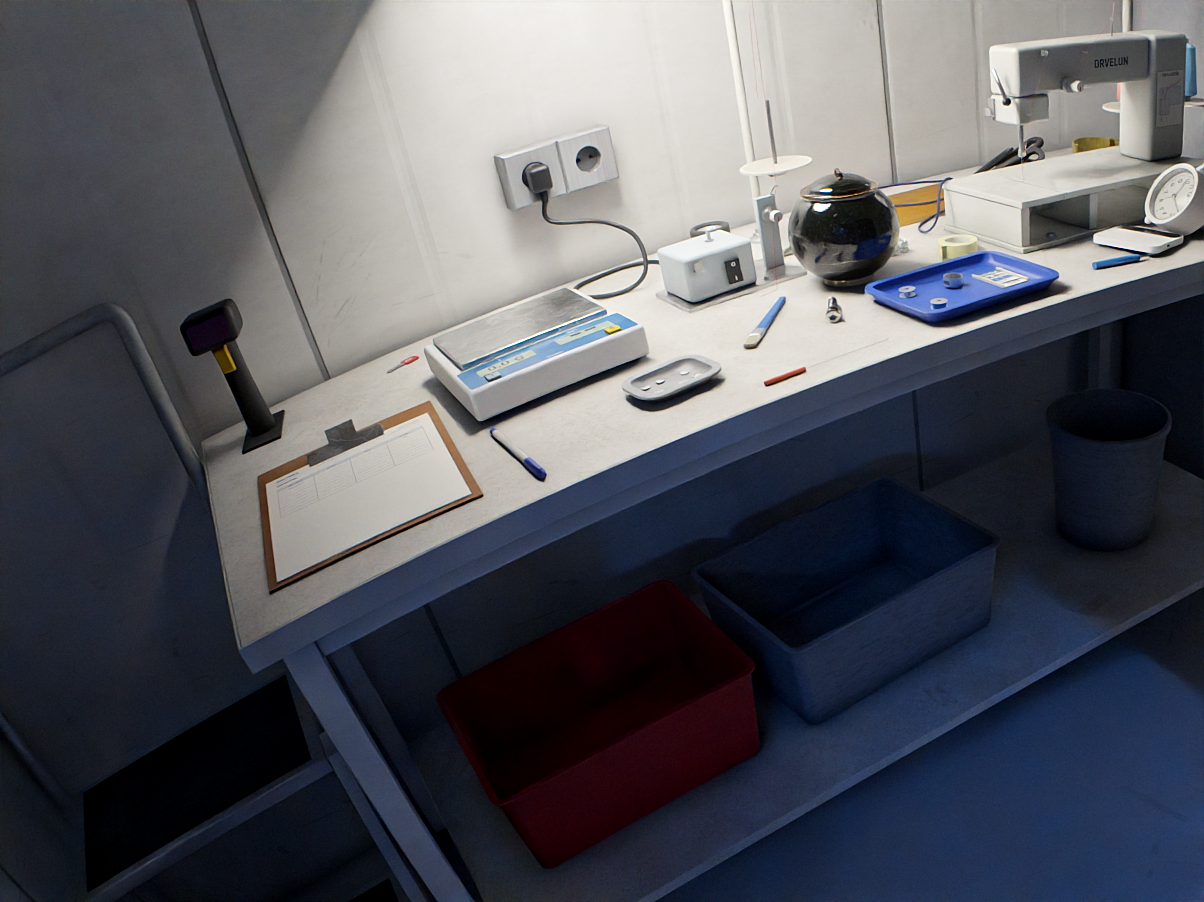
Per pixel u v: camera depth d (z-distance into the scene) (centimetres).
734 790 148.8
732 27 115.5
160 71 84.3
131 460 110.6
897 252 129.1
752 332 111.6
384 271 119.0
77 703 122.7
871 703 159.4
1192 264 122.9
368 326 122.3
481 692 147.6
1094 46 117.7
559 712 158.4
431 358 110.5
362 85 101.3
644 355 111.9
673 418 98.9
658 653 164.3
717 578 162.4
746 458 176.8
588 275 138.3
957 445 205.7
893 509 176.7
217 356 99.7
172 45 83.3
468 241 123.9
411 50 102.1
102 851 113.6
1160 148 135.0
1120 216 136.2
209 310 95.7
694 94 129.2
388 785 100.3
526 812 130.6
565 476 92.6
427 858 108.9
